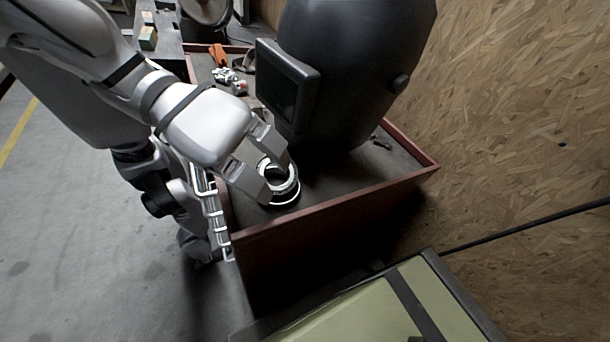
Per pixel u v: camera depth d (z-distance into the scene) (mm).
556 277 332
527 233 351
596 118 264
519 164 340
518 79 318
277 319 473
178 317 884
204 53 610
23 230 986
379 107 290
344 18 201
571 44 268
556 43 278
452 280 325
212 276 1013
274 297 1004
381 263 615
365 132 332
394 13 198
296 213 276
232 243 241
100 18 151
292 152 390
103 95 173
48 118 1475
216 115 188
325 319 260
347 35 207
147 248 1039
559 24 272
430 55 425
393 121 545
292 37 228
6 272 873
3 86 1600
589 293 304
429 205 507
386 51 219
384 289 298
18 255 919
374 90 254
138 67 175
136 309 875
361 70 228
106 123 361
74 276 908
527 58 305
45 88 283
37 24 126
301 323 300
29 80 270
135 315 861
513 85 325
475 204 414
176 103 179
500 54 330
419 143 493
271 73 260
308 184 344
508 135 344
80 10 140
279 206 291
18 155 1239
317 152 344
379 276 323
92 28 145
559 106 288
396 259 657
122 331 822
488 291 430
